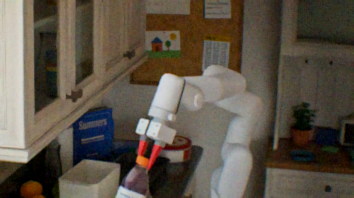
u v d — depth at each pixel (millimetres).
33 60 2133
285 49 3616
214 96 2290
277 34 3899
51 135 2296
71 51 2497
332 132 3846
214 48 4004
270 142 3914
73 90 2542
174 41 4059
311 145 3859
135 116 4232
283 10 3571
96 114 3417
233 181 2458
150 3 4051
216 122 4104
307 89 3903
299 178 3595
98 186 2724
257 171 4098
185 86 2138
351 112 3861
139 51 3548
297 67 3893
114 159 3475
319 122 3923
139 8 3466
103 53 2899
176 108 2127
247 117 2457
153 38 4089
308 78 3889
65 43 2418
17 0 2031
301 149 3791
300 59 3864
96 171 2987
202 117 4121
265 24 3906
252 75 3988
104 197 2805
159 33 4073
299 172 3581
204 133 4138
